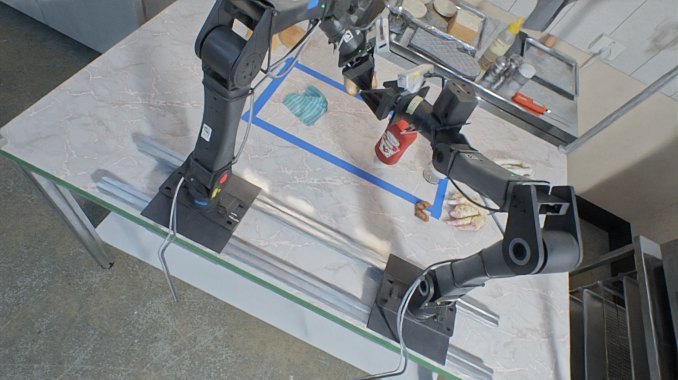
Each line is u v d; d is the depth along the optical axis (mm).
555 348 904
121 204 793
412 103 747
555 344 910
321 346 1354
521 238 491
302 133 1035
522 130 1327
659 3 1454
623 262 2220
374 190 1002
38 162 790
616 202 2247
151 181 839
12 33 1964
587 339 1540
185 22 1135
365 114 1145
